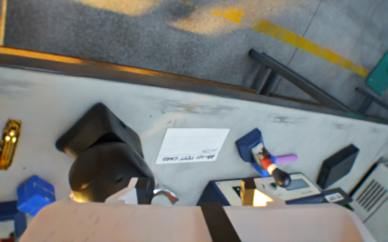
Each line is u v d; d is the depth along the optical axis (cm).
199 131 46.5
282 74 138.3
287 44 169.6
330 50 192.5
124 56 127.7
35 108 31.6
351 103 255.0
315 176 82.5
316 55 188.6
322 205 16.1
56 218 15.3
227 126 49.1
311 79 202.2
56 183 39.6
